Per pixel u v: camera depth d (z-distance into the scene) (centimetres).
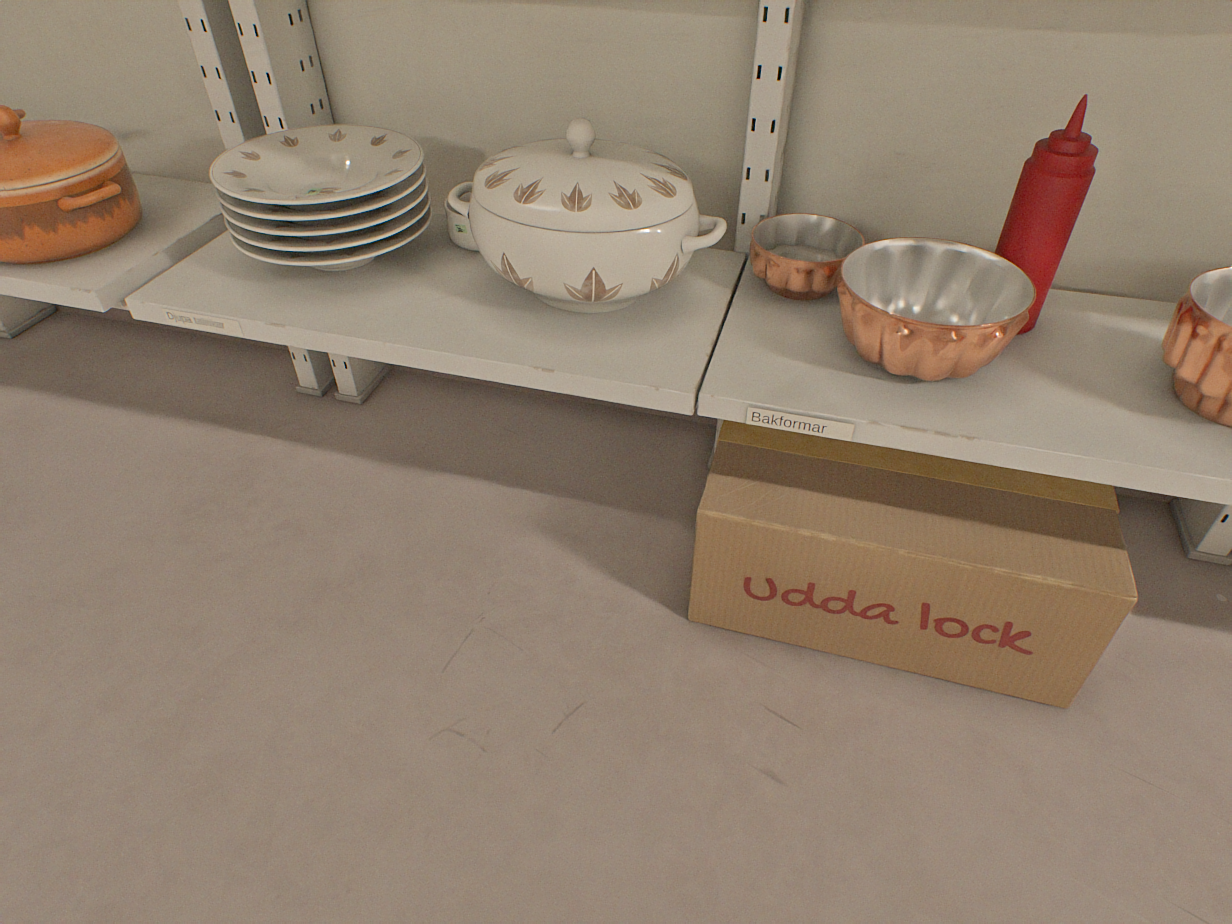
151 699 87.3
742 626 92.0
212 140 116.5
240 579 99.8
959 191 91.9
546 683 88.1
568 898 71.7
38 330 143.4
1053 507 82.5
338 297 85.7
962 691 87.2
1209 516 98.9
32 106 122.0
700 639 92.4
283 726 84.6
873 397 71.6
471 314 82.9
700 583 89.6
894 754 81.7
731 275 88.7
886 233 97.1
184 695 87.6
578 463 115.6
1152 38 78.8
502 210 74.9
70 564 102.0
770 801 78.1
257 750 82.6
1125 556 77.5
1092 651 79.4
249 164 87.1
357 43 101.4
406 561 101.7
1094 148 69.6
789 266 80.6
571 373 74.9
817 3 84.6
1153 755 81.7
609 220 72.3
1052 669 82.4
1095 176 87.3
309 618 95.1
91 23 110.6
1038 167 70.2
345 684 88.3
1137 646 91.5
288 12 97.1
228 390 129.7
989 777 79.9
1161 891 72.2
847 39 85.8
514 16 94.0
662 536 104.6
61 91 118.8
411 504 109.5
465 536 104.9
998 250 76.1
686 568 100.5
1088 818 77.0
